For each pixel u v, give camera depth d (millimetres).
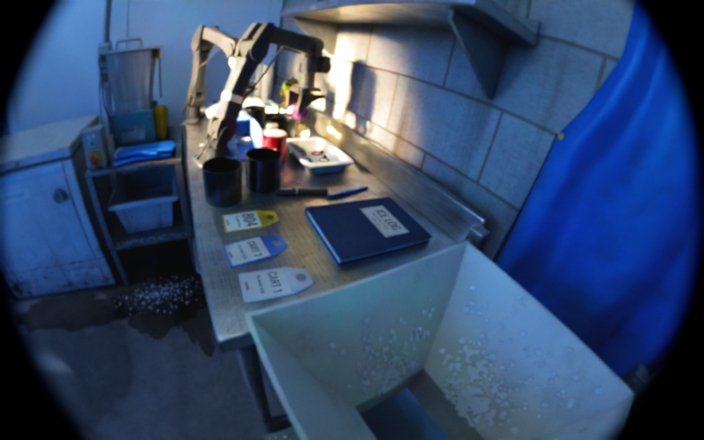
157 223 1305
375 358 282
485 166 659
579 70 400
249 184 727
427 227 724
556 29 413
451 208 679
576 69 405
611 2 282
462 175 727
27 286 841
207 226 577
